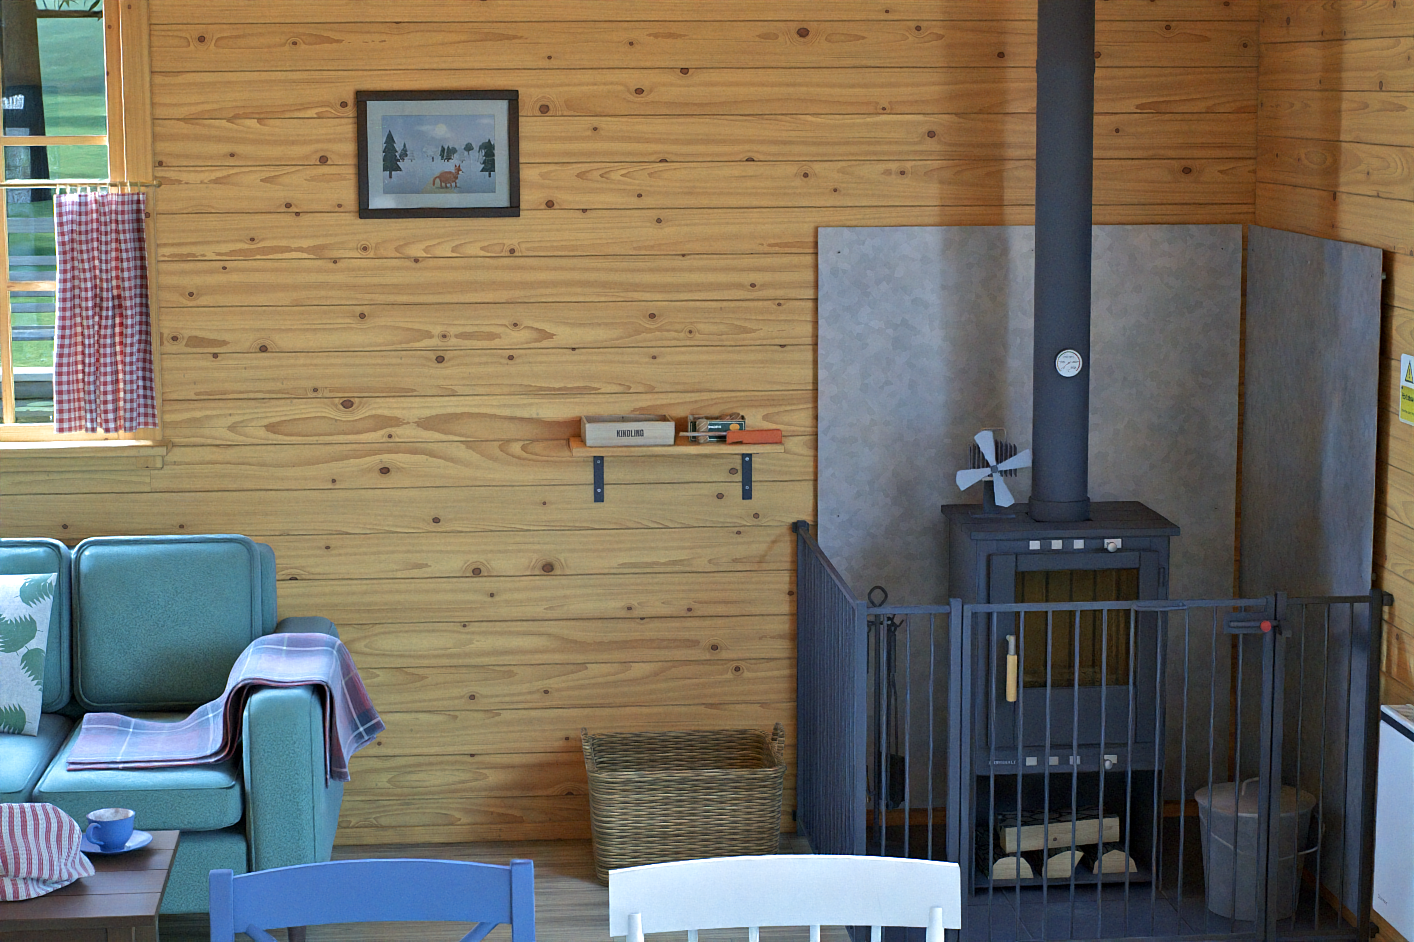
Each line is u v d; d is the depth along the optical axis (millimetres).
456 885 3232
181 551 5867
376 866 3227
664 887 3253
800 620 6302
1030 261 6233
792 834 6400
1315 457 5781
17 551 5842
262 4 6013
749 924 3262
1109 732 5801
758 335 6230
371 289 6134
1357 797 5534
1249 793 5716
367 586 6238
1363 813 5458
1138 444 6323
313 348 6142
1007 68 6187
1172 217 6275
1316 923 5489
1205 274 6275
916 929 5639
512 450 6220
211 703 5645
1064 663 6117
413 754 6309
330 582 6229
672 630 6320
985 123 6202
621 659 6319
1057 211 5735
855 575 6310
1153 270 6262
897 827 6413
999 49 6178
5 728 5628
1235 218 6289
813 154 6177
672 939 5619
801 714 6337
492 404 6199
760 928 5689
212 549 5878
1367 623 5455
